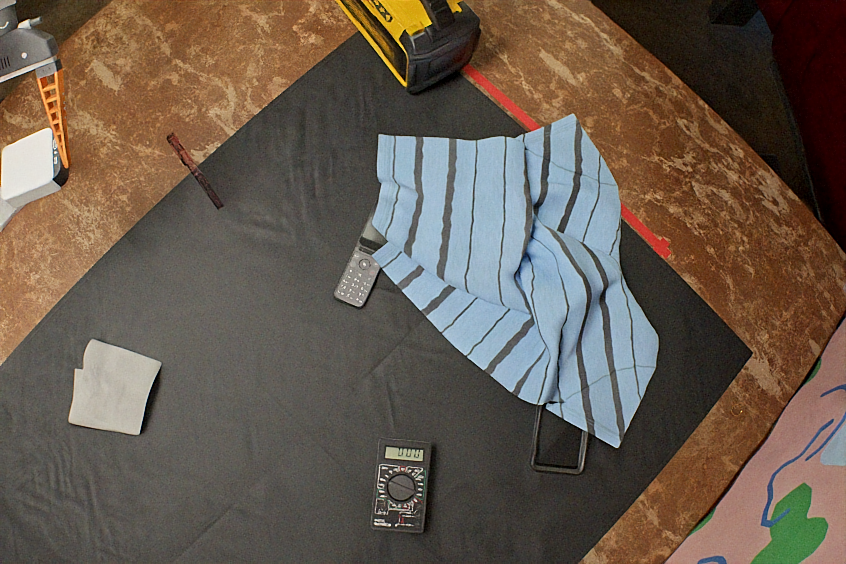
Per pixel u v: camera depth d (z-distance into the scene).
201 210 0.986
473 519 0.907
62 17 2.041
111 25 1.053
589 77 1.061
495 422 0.937
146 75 1.033
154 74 1.034
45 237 0.968
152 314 0.950
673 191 1.024
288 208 0.991
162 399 0.924
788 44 1.406
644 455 0.934
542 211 1.000
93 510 0.883
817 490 0.691
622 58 1.073
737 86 2.077
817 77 1.303
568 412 0.933
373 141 1.019
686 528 0.912
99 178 0.992
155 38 1.049
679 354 0.968
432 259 0.953
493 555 0.897
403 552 0.893
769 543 0.697
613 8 2.116
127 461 0.902
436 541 0.898
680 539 0.909
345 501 0.906
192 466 0.906
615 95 1.056
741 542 0.759
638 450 0.935
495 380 0.950
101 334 0.940
